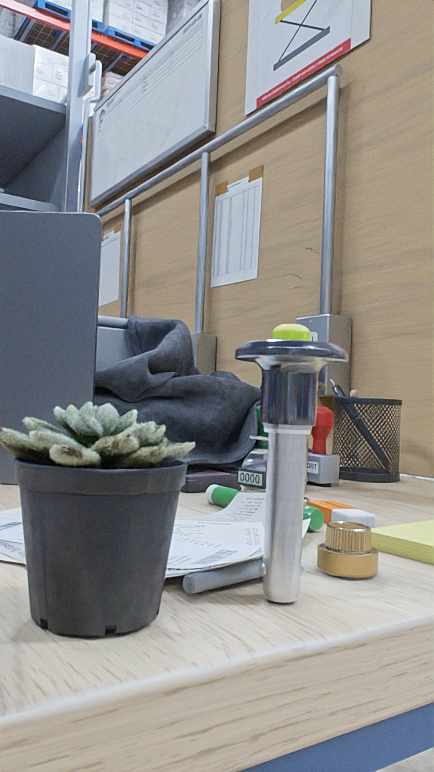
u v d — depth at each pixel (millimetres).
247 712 199
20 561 295
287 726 208
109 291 1626
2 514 415
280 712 207
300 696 212
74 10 1866
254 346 246
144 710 179
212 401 706
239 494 466
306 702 213
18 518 401
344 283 903
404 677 241
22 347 568
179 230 1328
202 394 704
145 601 216
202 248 1194
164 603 250
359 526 314
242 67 1158
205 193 1198
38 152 2201
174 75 1347
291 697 209
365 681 229
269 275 1054
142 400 678
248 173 1123
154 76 1430
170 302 1344
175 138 1327
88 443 233
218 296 1184
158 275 1398
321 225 951
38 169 2205
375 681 232
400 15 841
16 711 161
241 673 198
